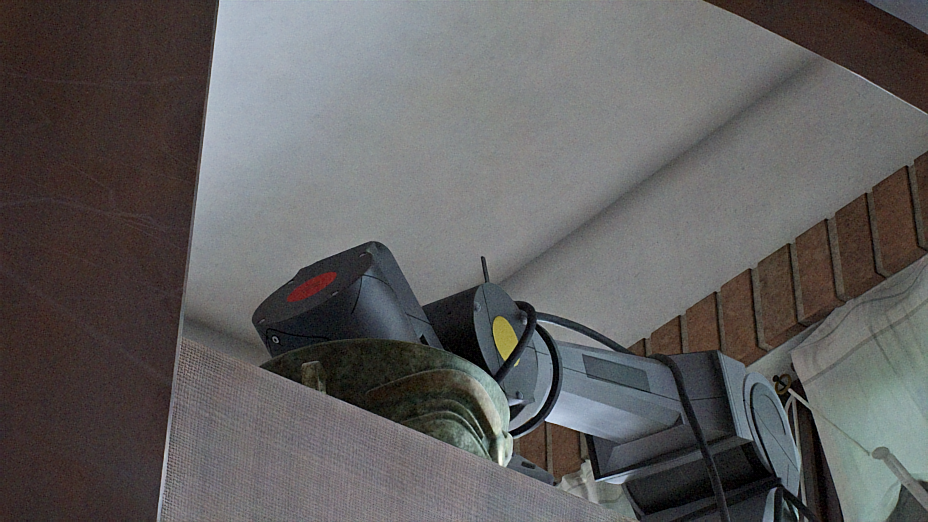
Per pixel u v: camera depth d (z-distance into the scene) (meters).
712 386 1.399
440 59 3.199
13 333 0.449
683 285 3.258
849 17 0.604
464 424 0.735
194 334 3.632
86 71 0.479
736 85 3.248
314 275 1.152
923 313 2.913
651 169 3.381
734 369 1.419
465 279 3.571
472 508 0.648
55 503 0.441
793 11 0.602
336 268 1.145
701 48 3.190
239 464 0.607
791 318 3.042
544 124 3.303
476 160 3.360
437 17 3.136
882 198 2.991
